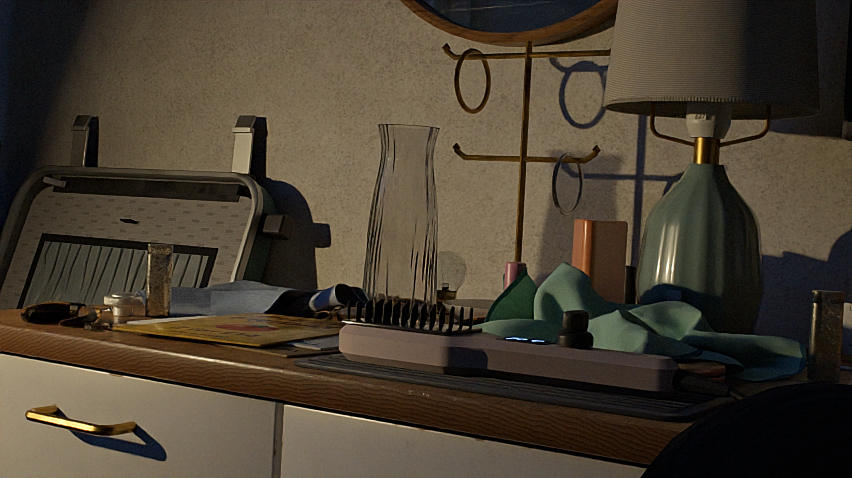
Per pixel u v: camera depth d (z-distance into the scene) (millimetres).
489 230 1419
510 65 1403
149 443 950
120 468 968
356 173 1530
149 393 950
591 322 940
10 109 1919
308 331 1041
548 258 1374
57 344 994
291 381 852
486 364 824
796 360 959
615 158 1328
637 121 1313
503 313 1052
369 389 813
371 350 857
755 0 1021
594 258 1119
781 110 1161
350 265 1534
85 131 1789
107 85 1792
